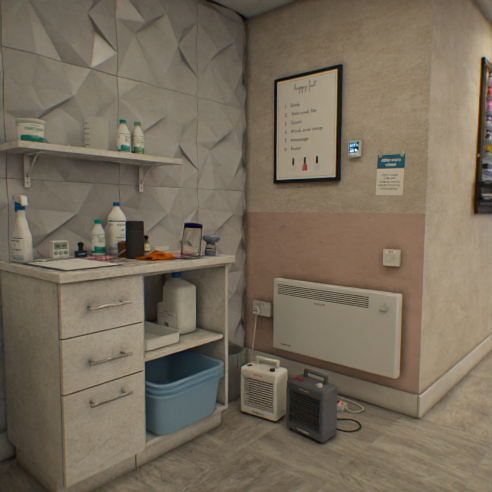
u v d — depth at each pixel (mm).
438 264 2395
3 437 1864
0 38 1795
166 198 2464
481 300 3143
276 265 2837
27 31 1870
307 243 2672
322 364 2651
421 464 1863
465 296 2828
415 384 2286
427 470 1820
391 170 2304
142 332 1731
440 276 2432
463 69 2529
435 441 2050
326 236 2583
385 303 2279
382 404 2396
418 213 2226
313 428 2042
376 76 2329
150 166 2387
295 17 2637
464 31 2503
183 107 2527
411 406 2291
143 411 1756
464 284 2795
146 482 1730
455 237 2597
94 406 1542
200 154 2651
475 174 2841
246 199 2973
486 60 2792
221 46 2698
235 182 2862
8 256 1865
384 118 2314
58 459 1549
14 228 1875
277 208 2806
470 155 2732
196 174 2625
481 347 3156
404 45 2224
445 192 2414
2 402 1878
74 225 2065
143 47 2306
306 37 2595
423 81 2174
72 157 1990
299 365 2744
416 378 2281
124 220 2087
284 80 2682
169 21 2391
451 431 2144
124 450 1699
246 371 2288
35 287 1592
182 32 2496
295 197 2711
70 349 1510
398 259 2278
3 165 1828
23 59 1859
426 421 2244
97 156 1947
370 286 2419
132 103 2279
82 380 1550
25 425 1722
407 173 2251
